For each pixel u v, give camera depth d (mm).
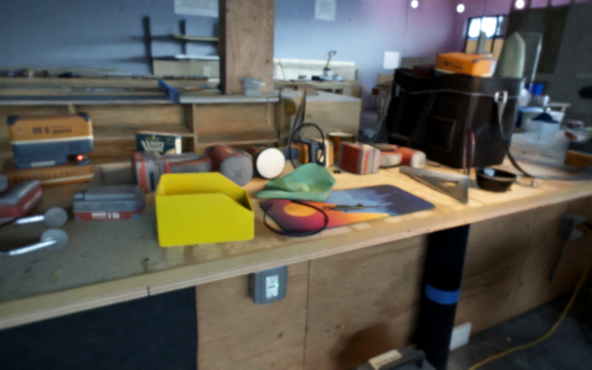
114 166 955
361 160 965
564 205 1819
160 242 567
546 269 1922
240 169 819
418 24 10424
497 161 1137
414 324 1513
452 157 1076
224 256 552
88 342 894
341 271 1234
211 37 7830
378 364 1134
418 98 1176
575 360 1647
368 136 6065
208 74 4837
